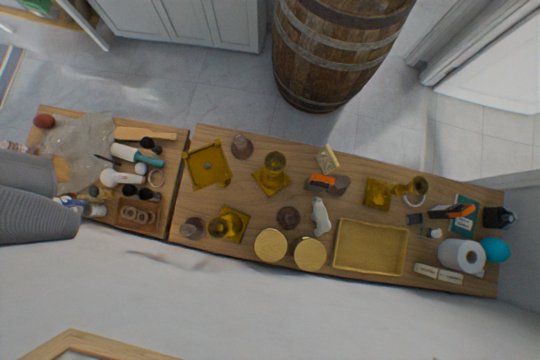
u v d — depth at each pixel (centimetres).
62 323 22.2
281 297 49.4
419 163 166.9
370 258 78.9
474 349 36.1
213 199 80.9
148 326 26.0
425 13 184.3
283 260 78.9
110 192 79.1
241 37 152.6
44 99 167.5
